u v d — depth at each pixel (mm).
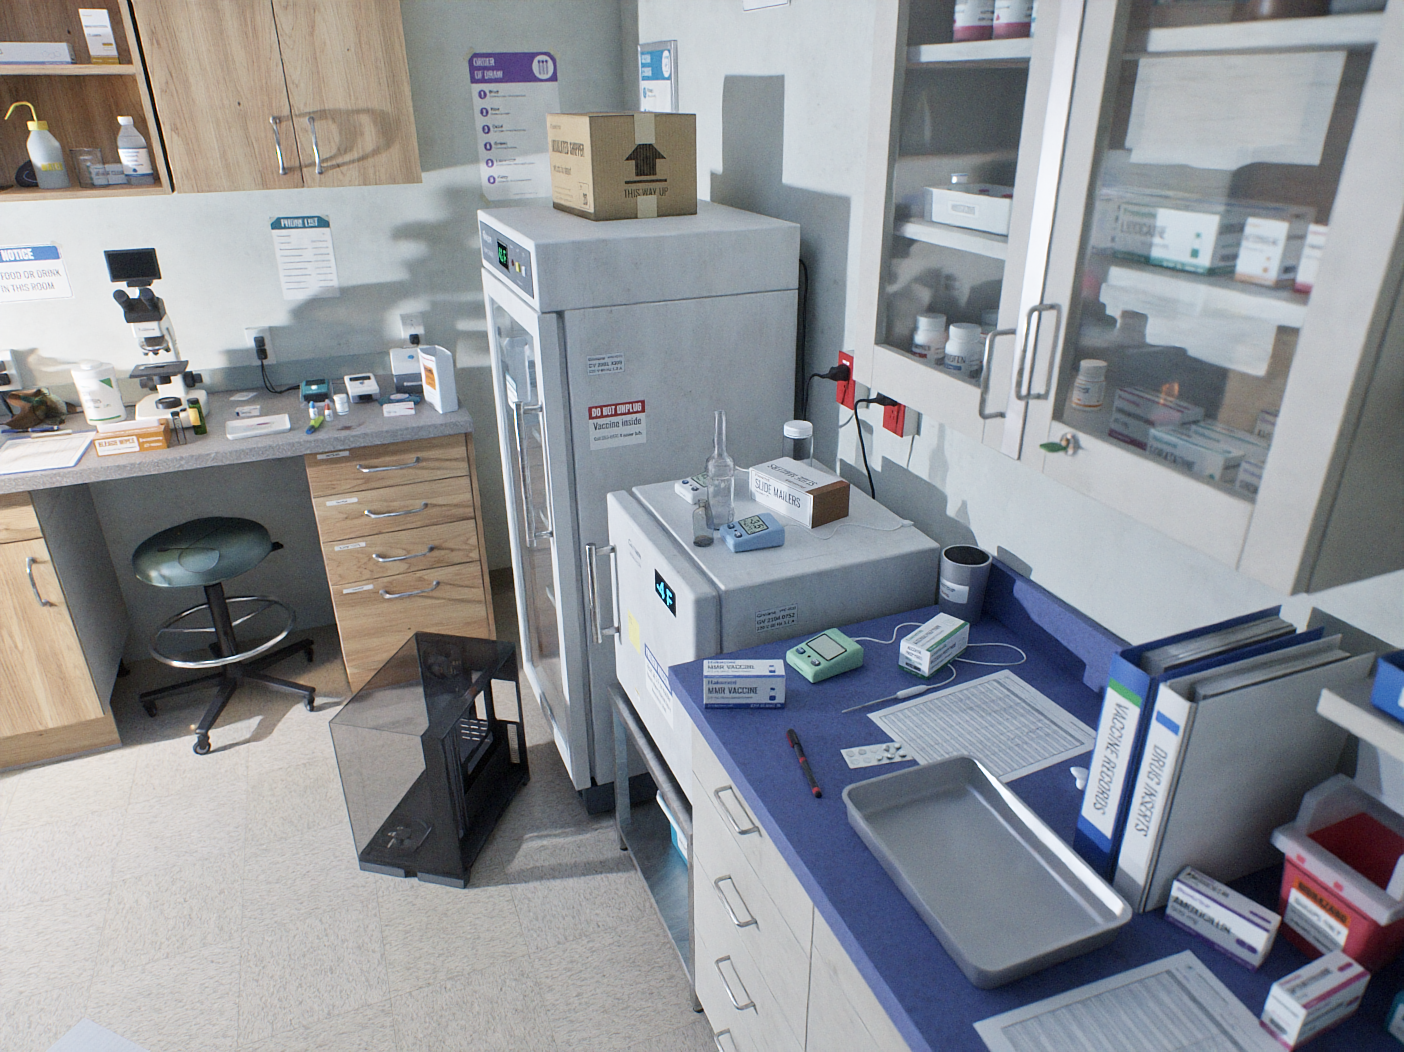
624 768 2329
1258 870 1164
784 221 2118
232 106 2485
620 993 2058
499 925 2229
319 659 3278
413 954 2157
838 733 1418
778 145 2219
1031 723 1434
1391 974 1027
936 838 1217
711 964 1795
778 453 2288
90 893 2332
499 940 2190
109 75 2604
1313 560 830
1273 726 1047
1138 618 1427
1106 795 1117
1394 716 840
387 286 3105
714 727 1434
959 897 1128
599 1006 2030
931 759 1360
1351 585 1110
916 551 1749
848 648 1558
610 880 2351
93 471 2435
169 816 2576
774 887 1404
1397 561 877
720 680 1454
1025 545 1640
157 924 2243
